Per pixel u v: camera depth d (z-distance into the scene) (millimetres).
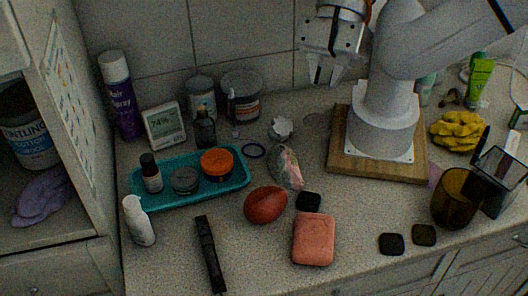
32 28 434
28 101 662
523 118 779
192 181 743
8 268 636
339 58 593
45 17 497
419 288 819
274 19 811
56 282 700
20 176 730
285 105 911
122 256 693
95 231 645
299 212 721
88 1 708
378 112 714
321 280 634
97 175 654
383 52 546
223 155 770
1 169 747
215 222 723
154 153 846
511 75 883
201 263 672
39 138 682
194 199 731
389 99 685
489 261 817
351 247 666
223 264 667
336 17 569
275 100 925
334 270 642
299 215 687
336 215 710
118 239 716
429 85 833
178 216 737
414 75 543
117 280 717
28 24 421
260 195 676
